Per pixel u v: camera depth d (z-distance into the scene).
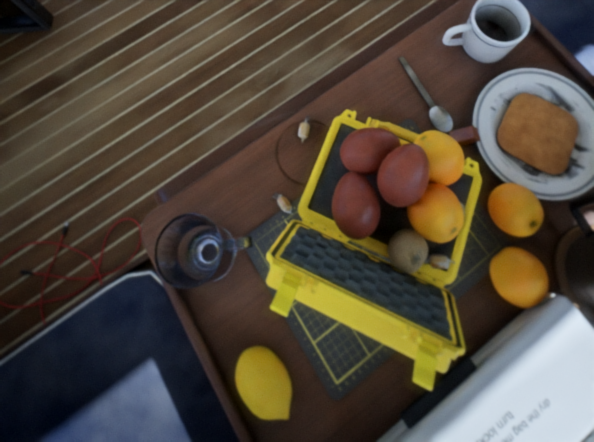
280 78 1.599
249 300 0.696
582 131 0.768
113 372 0.914
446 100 0.805
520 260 0.650
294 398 0.646
